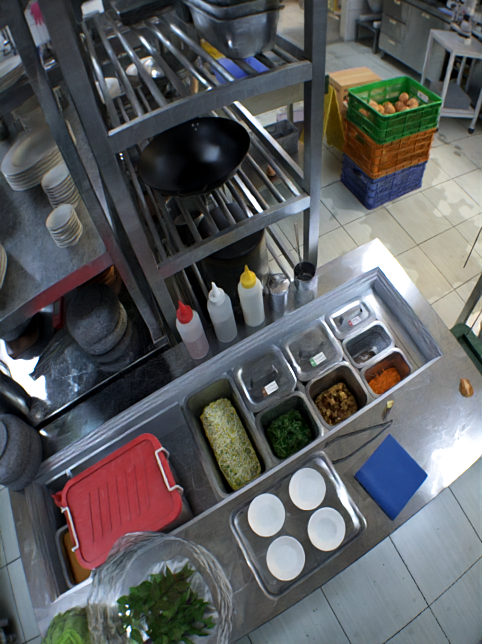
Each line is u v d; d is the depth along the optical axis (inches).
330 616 58.90
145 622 30.17
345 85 100.71
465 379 41.32
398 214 100.97
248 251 47.18
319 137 34.61
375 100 90.57
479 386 41.02
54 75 46.03
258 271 51.55
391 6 127.74
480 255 95.01
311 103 31.07
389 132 82.62
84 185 25.01
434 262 93.28
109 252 31.02
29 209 34.39
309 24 25.19
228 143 42.45
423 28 120.87
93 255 30.59
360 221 99.32
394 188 100.41
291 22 177.82
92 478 35.93
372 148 86.47
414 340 46.88
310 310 46.48
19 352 42.47
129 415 40.30
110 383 42.09
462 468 36.92
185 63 28.74
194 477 45.33
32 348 43.20
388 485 36.04
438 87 115.86
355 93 85.42
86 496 35.05
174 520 34.66
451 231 98.67
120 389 40.75
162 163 41.31
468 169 112.76
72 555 35.73
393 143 86.48
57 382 41.05
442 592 60.06
